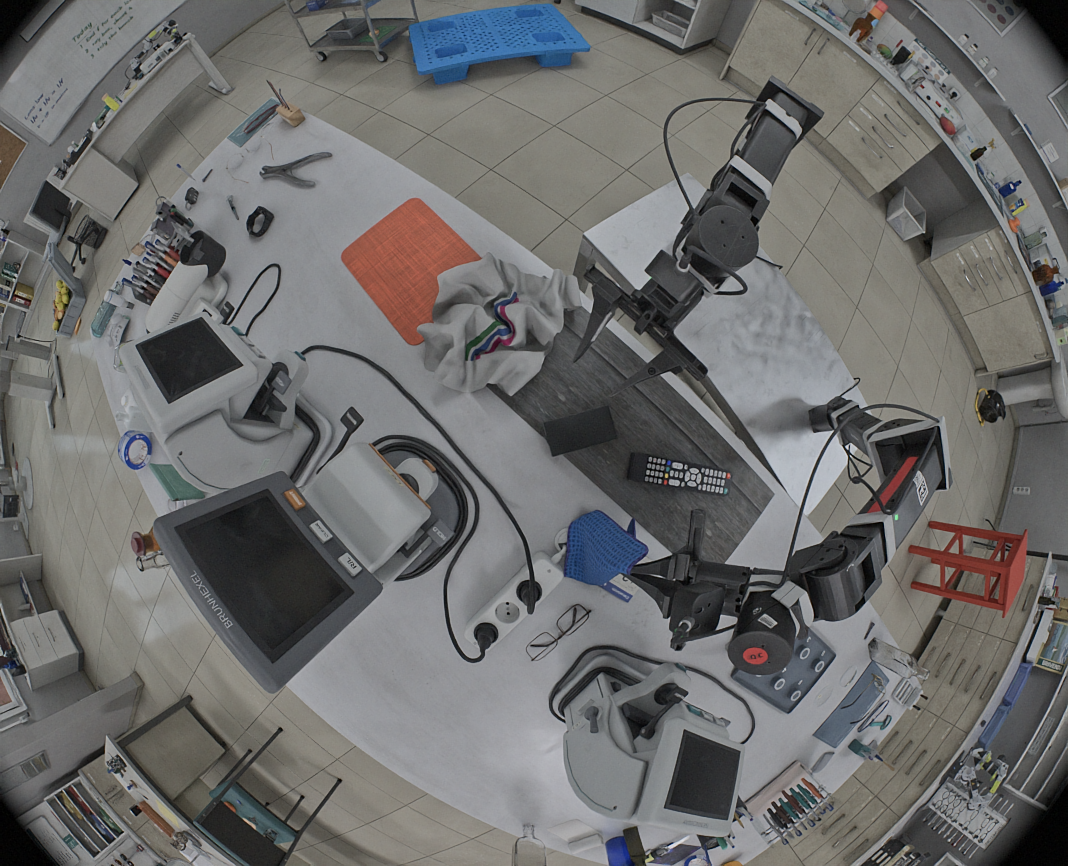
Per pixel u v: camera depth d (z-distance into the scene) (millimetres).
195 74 1210
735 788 255
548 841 522
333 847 1122
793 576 272
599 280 363
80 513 1292
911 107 707
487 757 551
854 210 1495
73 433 1340
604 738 386
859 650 566
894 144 993
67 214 1033
